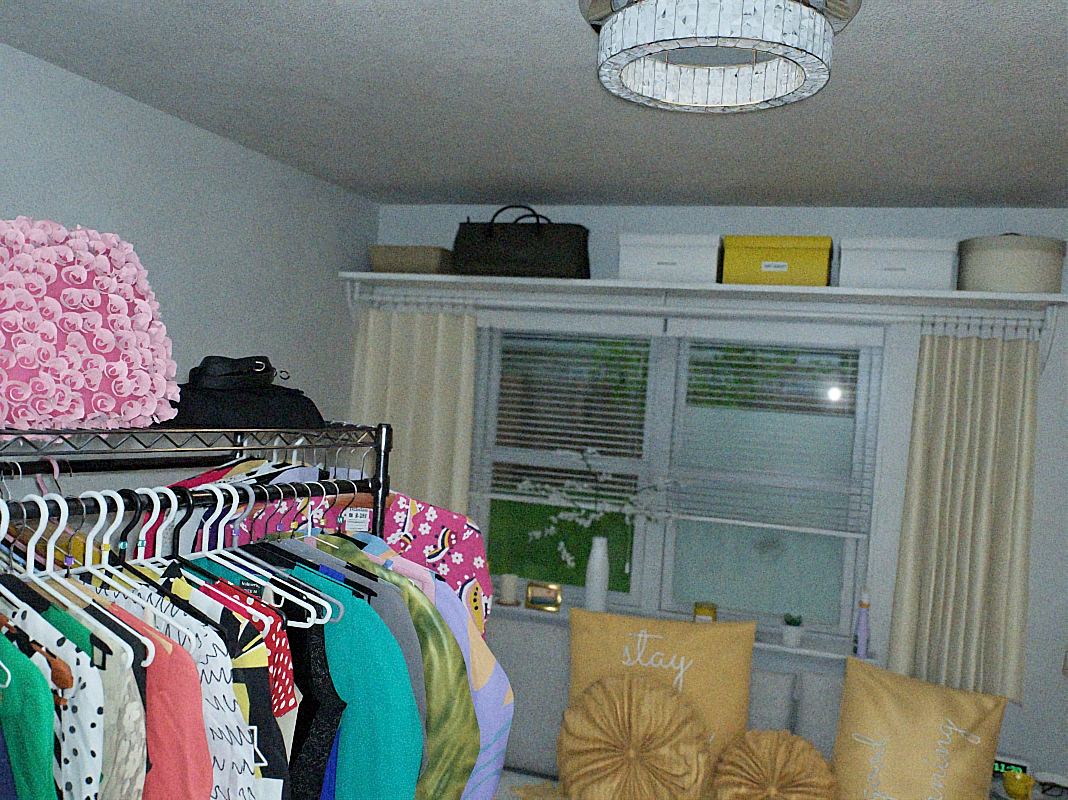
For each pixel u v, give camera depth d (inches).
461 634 69.18
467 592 76.57
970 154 96.78
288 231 125.39
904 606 117.56
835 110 84.99
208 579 64.06
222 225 112.00
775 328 129.30
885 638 126.27
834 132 92.04
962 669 117.05
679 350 138.26
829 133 92.50
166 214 102.63
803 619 131.70
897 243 115.44
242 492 62.25
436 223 146.58
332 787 63.80
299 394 69.71
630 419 135.92
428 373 140.22
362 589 63.34
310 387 133.44
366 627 61.86
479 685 68.81
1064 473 119.56
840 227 127.91
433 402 141.51
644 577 138.48
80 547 68.48
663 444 137.54
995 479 117.48
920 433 116.34
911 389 125.17
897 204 123.56
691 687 115.89
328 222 134.93
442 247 136.38
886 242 115.81
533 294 140.86
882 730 105.75
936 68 72.70
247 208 116.44
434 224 146.69
